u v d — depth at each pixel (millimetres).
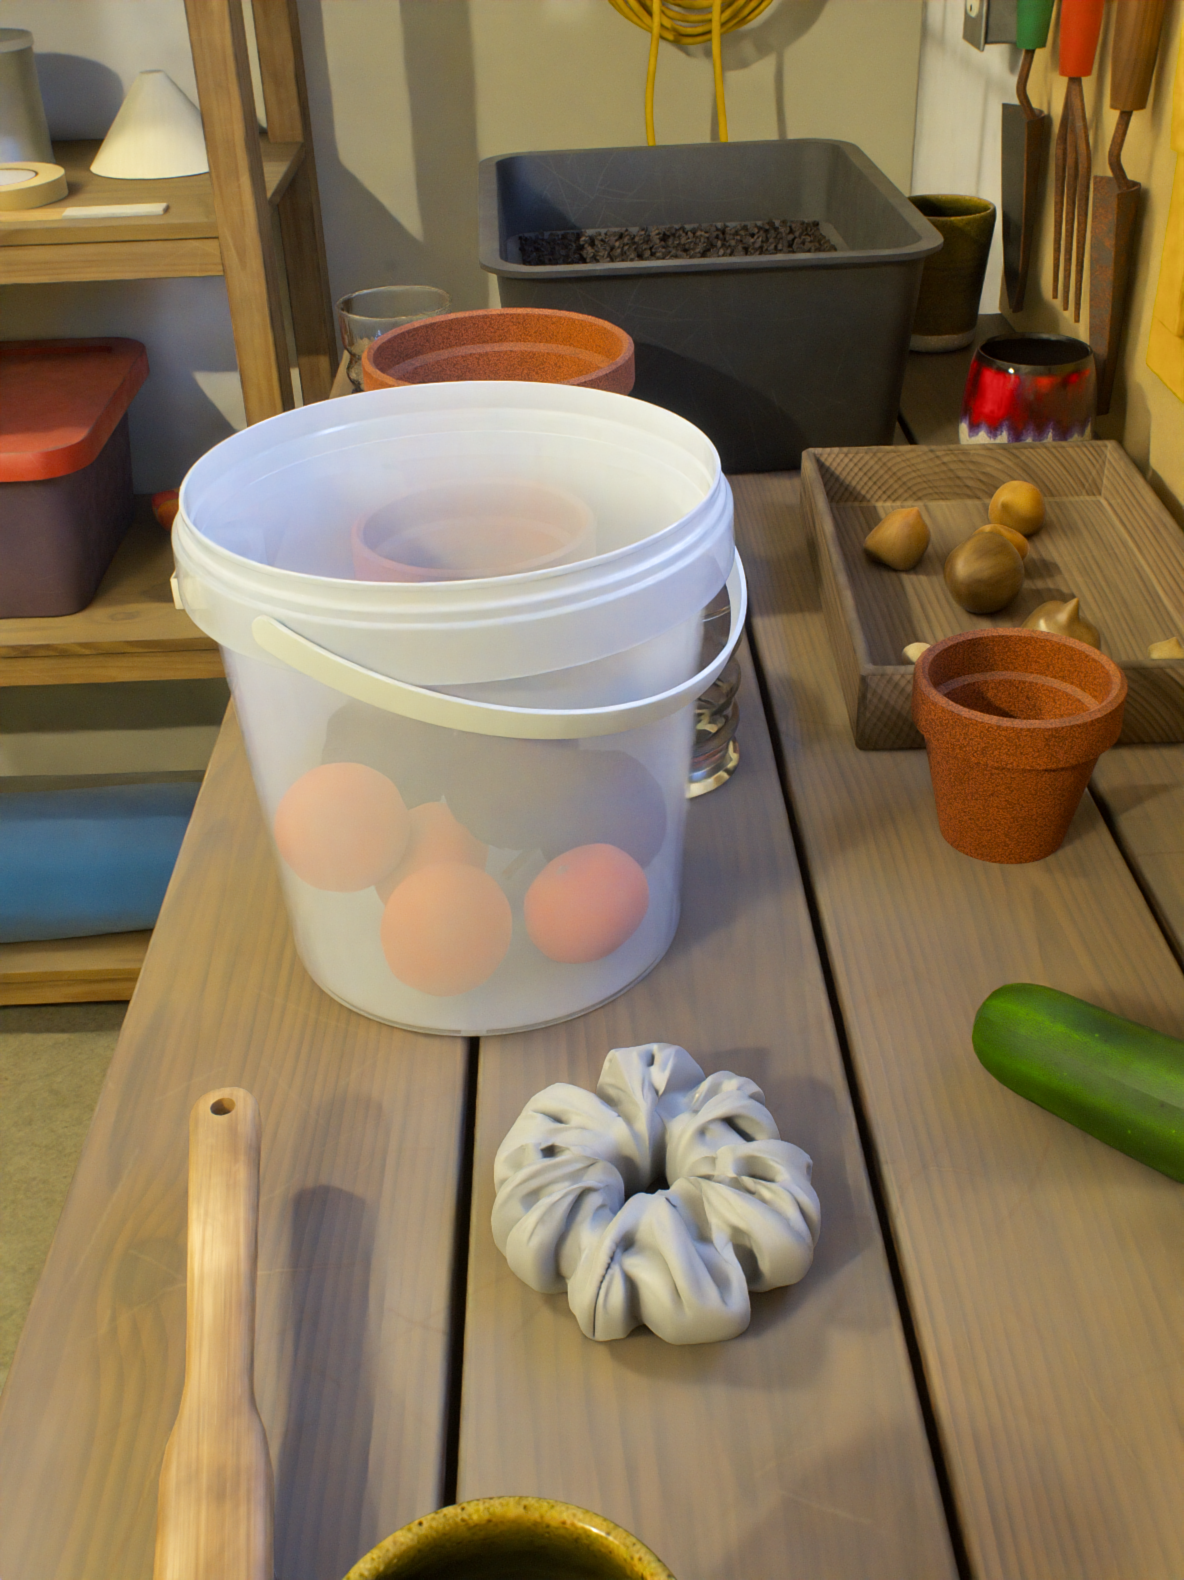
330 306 1897
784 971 681
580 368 1003
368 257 1886
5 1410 513
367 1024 662
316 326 1860
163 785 1960
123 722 2200
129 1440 502
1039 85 1278
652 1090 571
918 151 1815
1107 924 700
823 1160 590
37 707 2186
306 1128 613
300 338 1867
